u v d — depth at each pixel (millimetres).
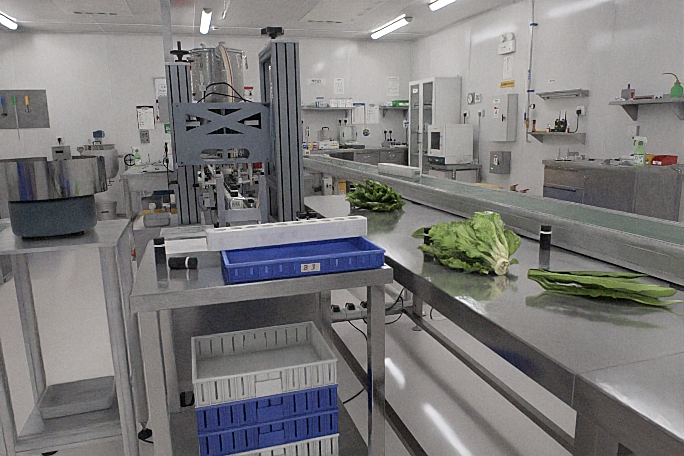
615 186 3714
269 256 1381
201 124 2294
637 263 1174
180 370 1951
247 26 6490
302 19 6060
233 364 1556
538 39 5098
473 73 6297
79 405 1603
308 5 5447
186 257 1300
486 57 5999
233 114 2213
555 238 1440
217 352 1607
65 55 6528
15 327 3044
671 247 1079
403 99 8019
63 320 3147
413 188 2340
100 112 6776
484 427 1945
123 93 6816
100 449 1853
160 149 7090
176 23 6195
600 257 1275
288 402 1396
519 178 5580
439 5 5357
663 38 3758
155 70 6881
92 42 6592
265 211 1765
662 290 984
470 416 2022
